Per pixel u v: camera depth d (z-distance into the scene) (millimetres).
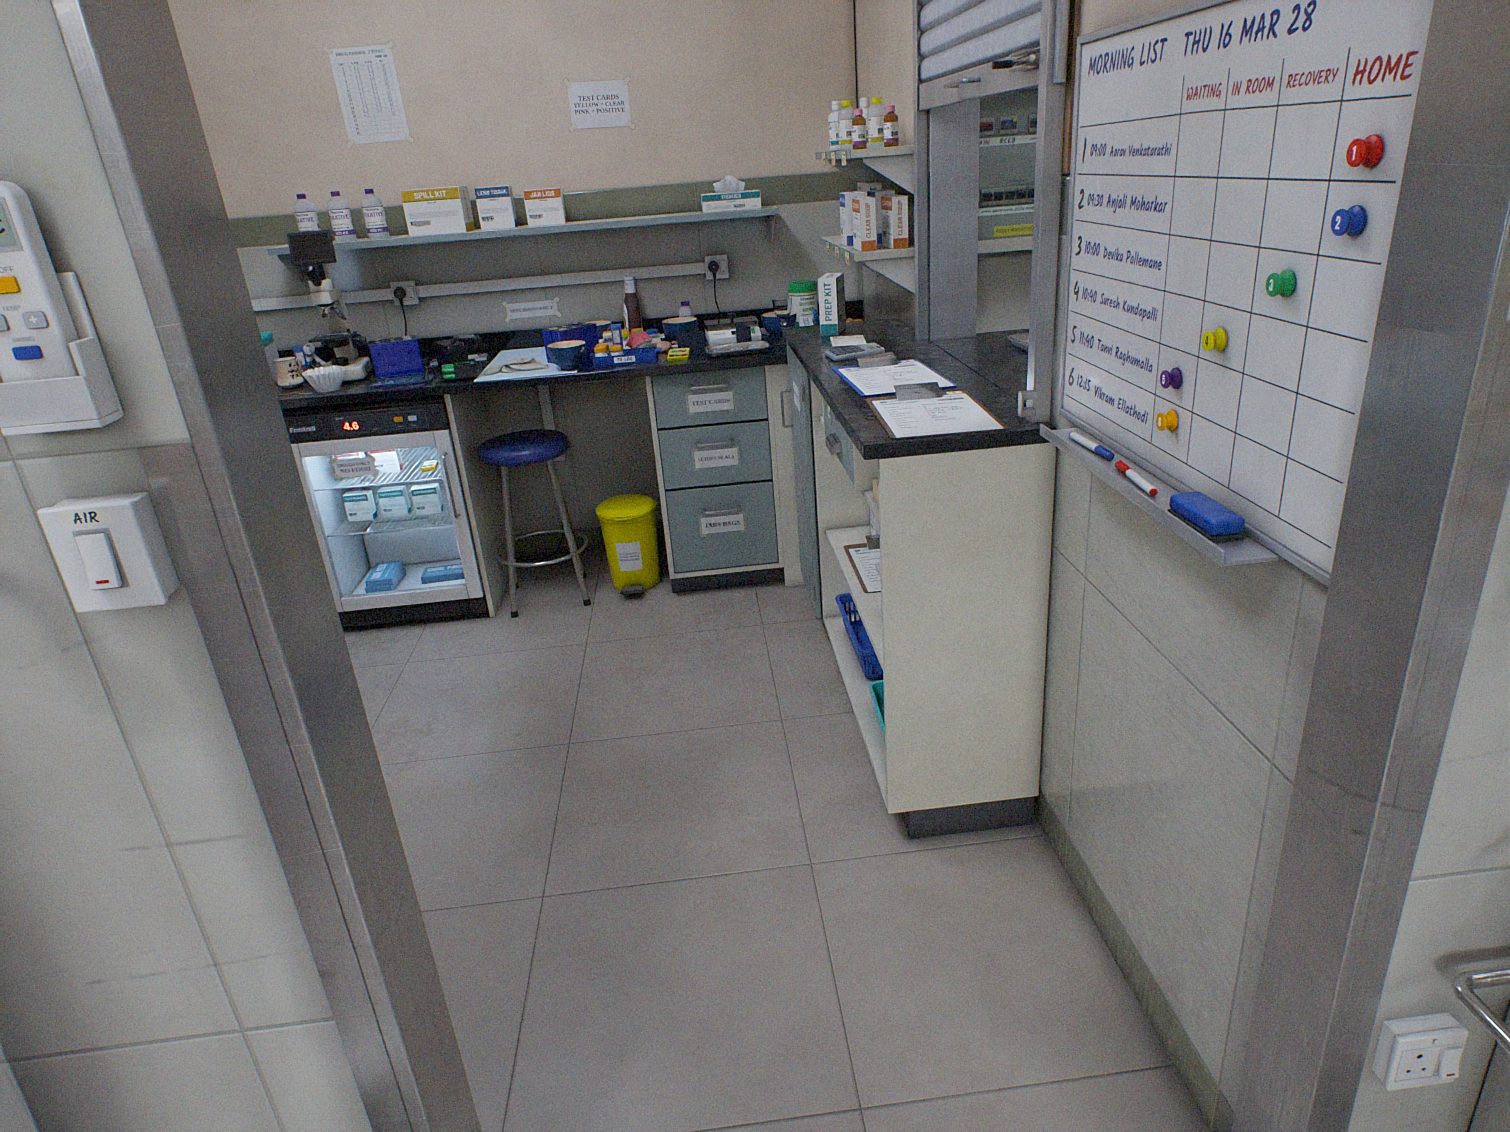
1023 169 2918
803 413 2811
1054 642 1969
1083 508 1747
